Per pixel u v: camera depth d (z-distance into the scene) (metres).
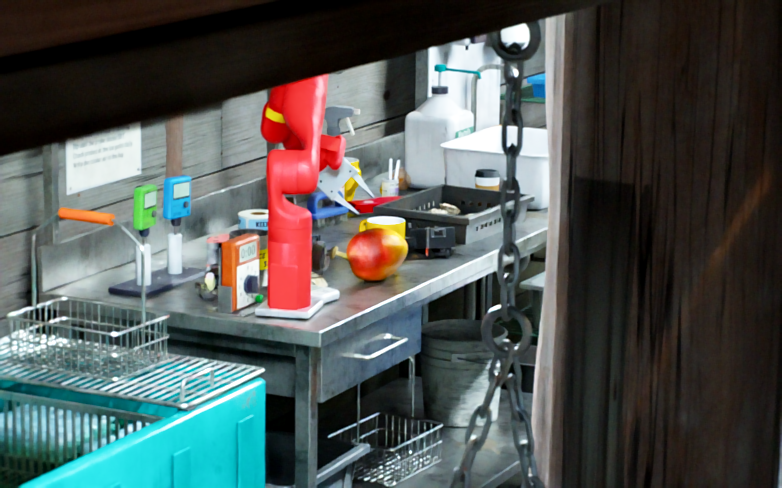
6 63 1.015
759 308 2.191
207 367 4.650
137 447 4.170
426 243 5.378
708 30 2.100
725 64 2.108
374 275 5.106
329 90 6.328
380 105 6.621
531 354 6.812
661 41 2.102
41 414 4.501
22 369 4.571
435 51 6.568
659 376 2.170
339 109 5.873
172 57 1.107
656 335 2.164
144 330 4.535
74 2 1.029
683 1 2.093
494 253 5.476
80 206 5.285
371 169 6.379
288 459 5.502
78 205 5.278
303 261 4.803
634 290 2.156
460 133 6.179
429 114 6.165
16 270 5.086
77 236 5.103
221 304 4.840
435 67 6.186
